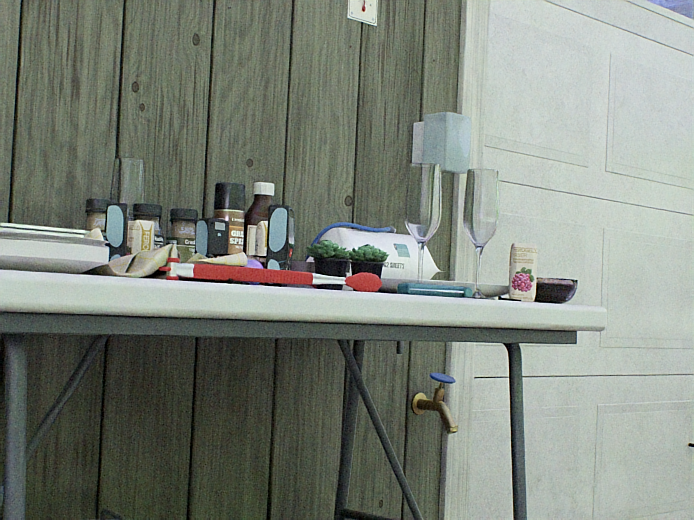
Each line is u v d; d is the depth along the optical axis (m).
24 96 1.929
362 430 2.501
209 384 2.208
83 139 2.009
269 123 2.307
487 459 3.015
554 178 3.225
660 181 3.617
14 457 1.307
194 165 2.178
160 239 1.911
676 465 3.693
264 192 2.092
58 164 1.976
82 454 2.014
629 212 3.498
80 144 2.005
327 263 1.667
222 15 2.221
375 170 2.522
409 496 2.086
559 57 3.230
